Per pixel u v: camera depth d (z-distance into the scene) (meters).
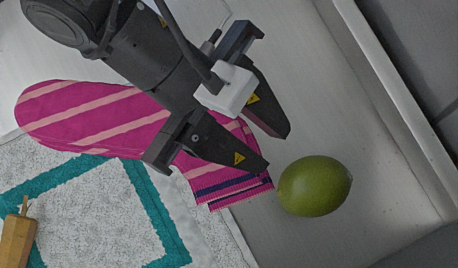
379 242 0.732
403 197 0.742
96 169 0.742
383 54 0.713
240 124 0.755
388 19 0.704
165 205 0.735
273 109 0.666
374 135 0.756
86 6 0.550
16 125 0.756
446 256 0.890
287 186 0.690
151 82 0.601
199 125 0.625
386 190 0.744
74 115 0.750
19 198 0.735
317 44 0.778
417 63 0.690
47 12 0.555
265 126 0.672
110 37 0.579
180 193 0.737
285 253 0.729
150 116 0.750
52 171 0.742
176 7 0.786
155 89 0.613
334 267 0.726
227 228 0.730
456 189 0.684
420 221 0.737
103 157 0.745
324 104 0.763
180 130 0.624
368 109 0.762
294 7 0.787
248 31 0.653
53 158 0.745
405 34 0.683
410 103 0.702
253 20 0.784
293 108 0.762
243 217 0.737
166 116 0.750
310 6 0.788
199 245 0.726
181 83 0.604
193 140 0.623
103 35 0.570
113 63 0.593
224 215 0.733
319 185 0.681
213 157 0.642
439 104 0.688
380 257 0.730
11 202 0.734
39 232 0.728
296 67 0.772
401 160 0.751
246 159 0.658
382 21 0.720
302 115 0.761
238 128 0.753
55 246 0.725
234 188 0.737
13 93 0.764
